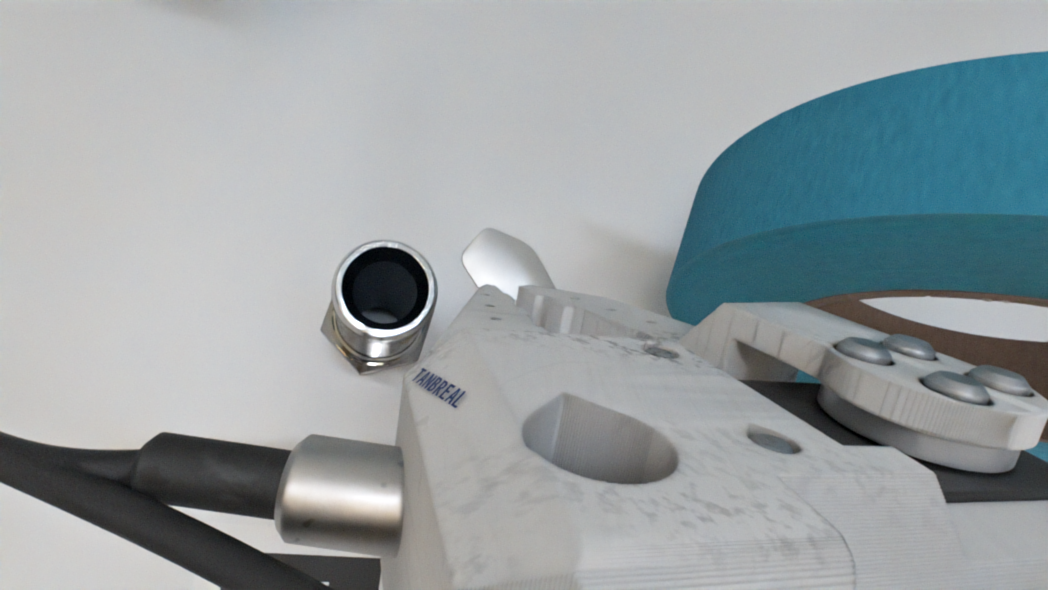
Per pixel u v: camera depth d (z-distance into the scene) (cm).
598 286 17.4
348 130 16.4
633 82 19.0
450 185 16.9
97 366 14.0
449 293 16.3
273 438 14.6
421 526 5.1
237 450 6.4
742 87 20.0
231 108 15.8
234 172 15.5
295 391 14.9
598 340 7.2
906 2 22.6
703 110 19.4
